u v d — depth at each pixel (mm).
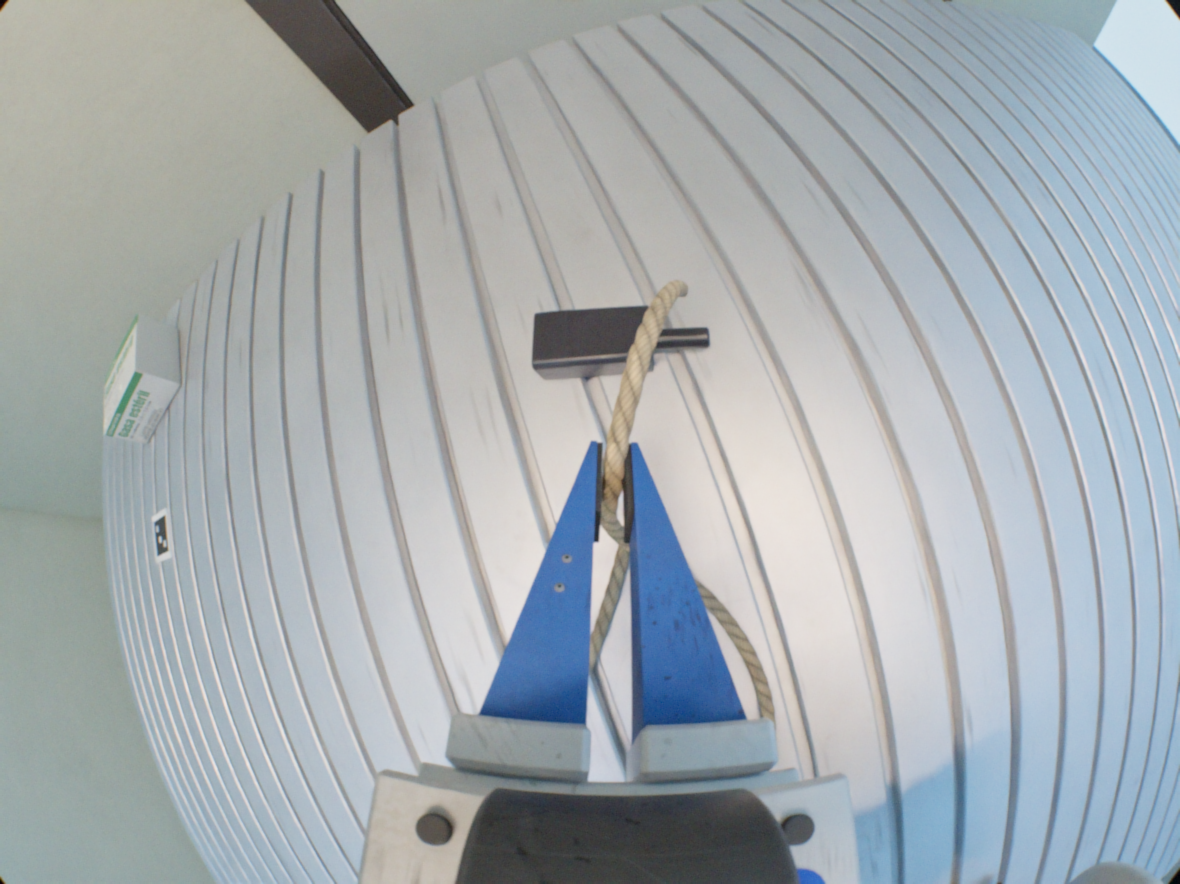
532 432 249
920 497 193
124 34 128
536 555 237
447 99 328
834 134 235
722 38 272
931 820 148
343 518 282
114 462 412
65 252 294
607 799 53
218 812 274
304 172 490
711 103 261
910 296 209
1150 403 139
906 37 233
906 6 236
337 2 273
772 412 220
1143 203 139
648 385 238
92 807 393
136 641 345
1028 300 185
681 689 87
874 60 236
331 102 407
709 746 73
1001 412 185
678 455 229
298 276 329
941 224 208
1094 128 162
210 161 375
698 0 411
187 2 155
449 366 269
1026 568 166
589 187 270
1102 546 146
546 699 85
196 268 520
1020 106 193
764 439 219
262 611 282
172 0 139
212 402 338
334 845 235
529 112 298
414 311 289
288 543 283
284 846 247
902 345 207
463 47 413
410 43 376
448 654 240
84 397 548
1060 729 134
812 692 191
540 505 254
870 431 206
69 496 758
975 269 199
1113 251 159
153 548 344
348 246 317
